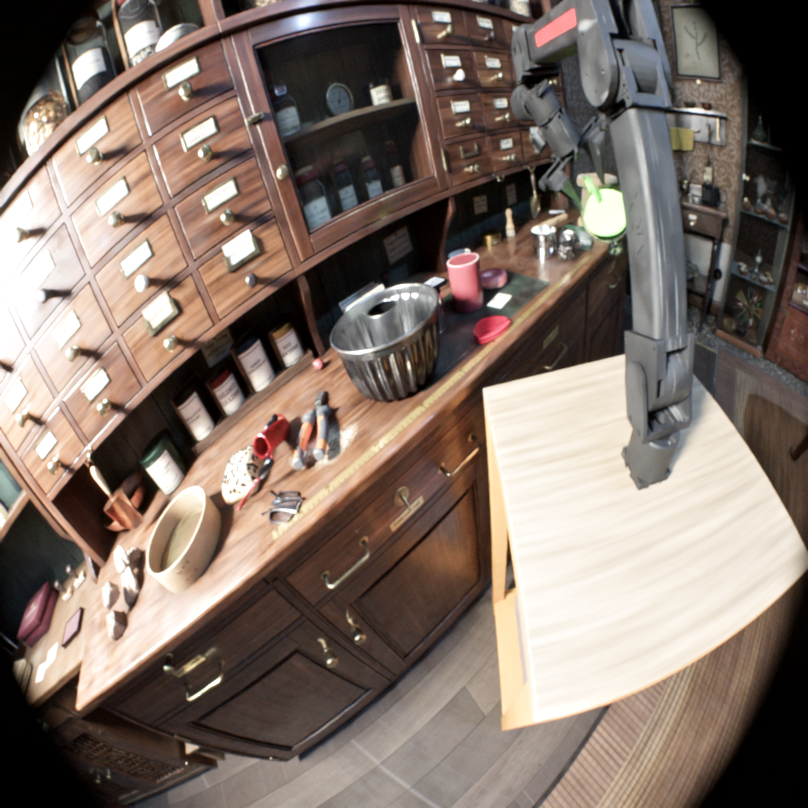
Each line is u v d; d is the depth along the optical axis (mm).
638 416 237
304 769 729
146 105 281
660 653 153
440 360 560
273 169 465
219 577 364
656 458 234
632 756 446
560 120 337
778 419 733
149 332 420
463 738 714
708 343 1337
